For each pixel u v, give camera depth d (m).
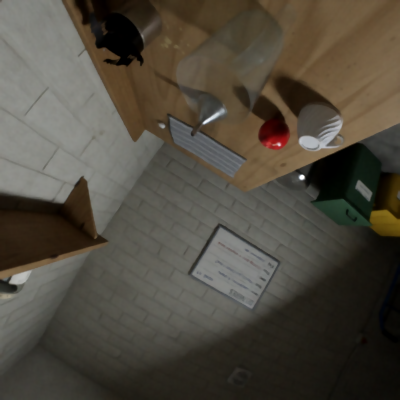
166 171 1.496
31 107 0.370
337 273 1.550
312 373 1.415
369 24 0.176
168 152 1.517
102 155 0.801
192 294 1.405
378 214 1.244
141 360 1.297
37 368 1.059
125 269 1.375
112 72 0.520
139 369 1.283
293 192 1.591
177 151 1.525
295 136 0.435
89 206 0.728
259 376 1.369
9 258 0.298
